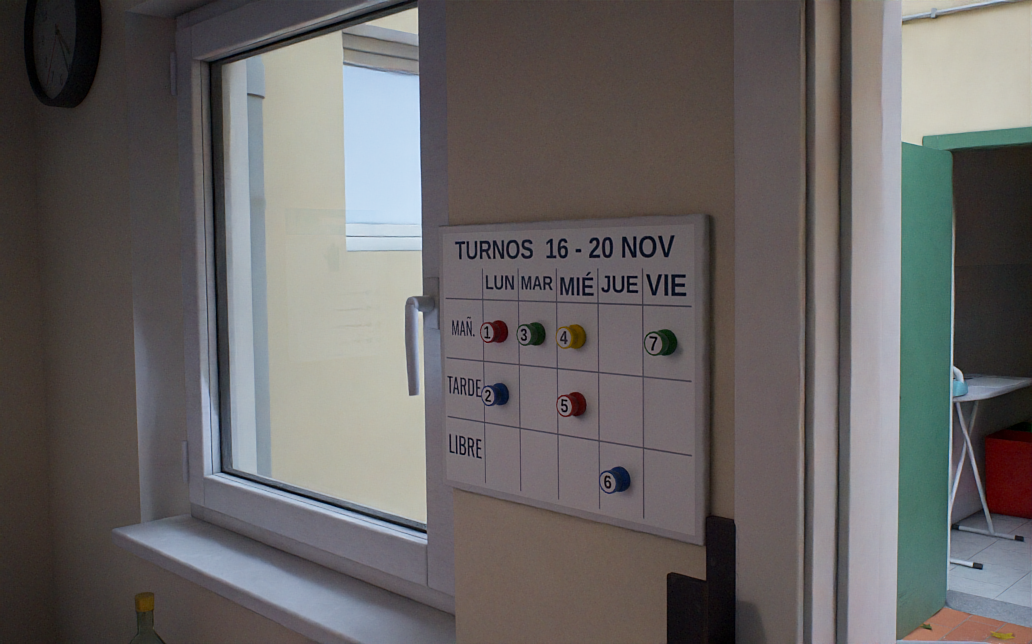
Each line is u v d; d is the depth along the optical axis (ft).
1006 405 20.191
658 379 3.126
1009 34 12.986
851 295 2.860
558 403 3.345
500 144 3.645
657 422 3.137
